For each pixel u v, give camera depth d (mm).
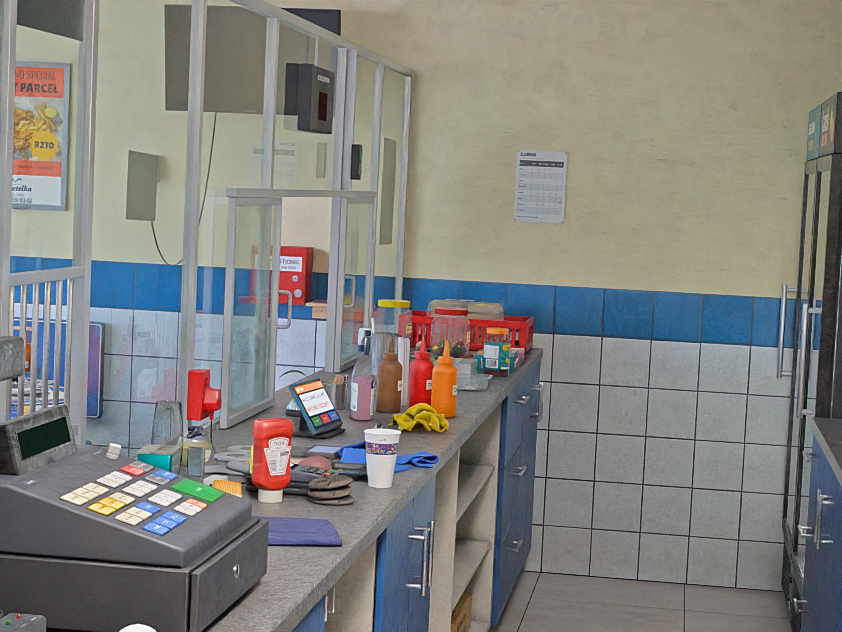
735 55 7022
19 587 2432
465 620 5530
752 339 7089
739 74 7025
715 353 7115
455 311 5983
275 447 3481
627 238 7140
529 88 7158
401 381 4955
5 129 2984
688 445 7158
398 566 3713
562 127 7149
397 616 3740
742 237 7068
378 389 4948
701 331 7120
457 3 7179
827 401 5722
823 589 5006
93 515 2424
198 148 4148
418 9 7206
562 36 7123
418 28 7211
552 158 7158
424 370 4995
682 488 7175
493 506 5921
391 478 3727
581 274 7179
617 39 7090
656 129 7091
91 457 2726
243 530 2692
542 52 7140
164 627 2403
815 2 6959
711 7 7023
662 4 7052
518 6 7142
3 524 2439
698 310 7114
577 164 7150
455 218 7243
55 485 2509
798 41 6980
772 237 7050
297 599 2697
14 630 1938
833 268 5689
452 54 7197
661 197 7107
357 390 4747
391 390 4933
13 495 2434
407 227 7277
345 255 5883
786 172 7023
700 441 7150
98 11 3401
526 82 7158
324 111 5391
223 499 2735
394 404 4940
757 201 7049
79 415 3441
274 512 3390
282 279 7244
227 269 4429
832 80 6970
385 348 5780
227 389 4451
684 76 7059
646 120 7094
